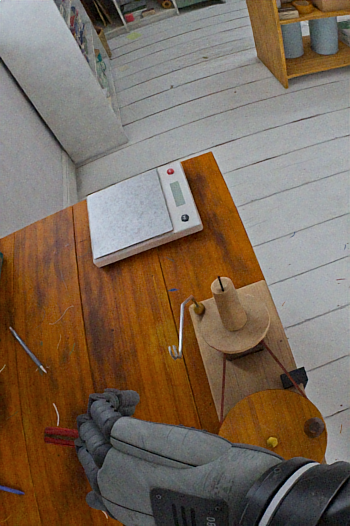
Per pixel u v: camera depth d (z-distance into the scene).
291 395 0.475
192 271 0.646
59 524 0.495
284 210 1.510
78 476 0.531
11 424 0.603
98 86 1.606
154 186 0.717
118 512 0.171
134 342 0.616
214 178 0.725
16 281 0.749
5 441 0.590
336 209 1.445
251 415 0.478
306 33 2.095
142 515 0.161
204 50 2.236
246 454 0.152
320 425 0.402
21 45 1.289
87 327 0.652
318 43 1.748
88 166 1.960
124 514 0.168
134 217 0.695
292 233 1.458
